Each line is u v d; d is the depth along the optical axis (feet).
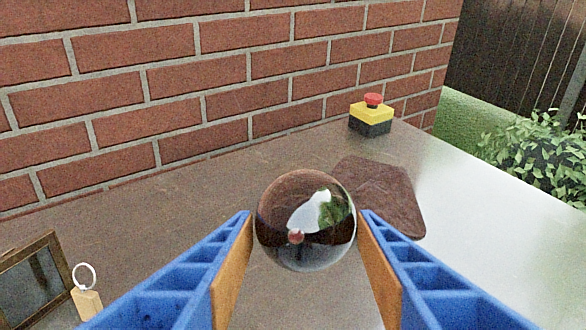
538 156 4.689
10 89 1.993
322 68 3.175
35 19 1.918
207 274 0.303
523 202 2.140
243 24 2.594
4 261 1.230
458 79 11.125
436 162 2.473
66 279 1.468
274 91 3.003
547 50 8.946
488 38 10.043
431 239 1.865
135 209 1.979
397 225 1.856
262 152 2.504
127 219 1.911
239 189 2.157
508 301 1.563
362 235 0.458
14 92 2.010
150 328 0.272
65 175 2.369
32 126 2.136
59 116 2.195
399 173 2.166
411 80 3.934
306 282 1.619
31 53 1.975
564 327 1.461
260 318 1.464
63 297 1.480
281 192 0.453
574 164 4.504
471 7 10.194
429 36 3.777
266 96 2.981
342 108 3.534
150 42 2.301
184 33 2.394
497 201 2.141
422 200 2.127
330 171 2.317
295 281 1.622
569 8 8.323
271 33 2.750
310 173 0.497
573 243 1.867
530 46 9.236
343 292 1.581
